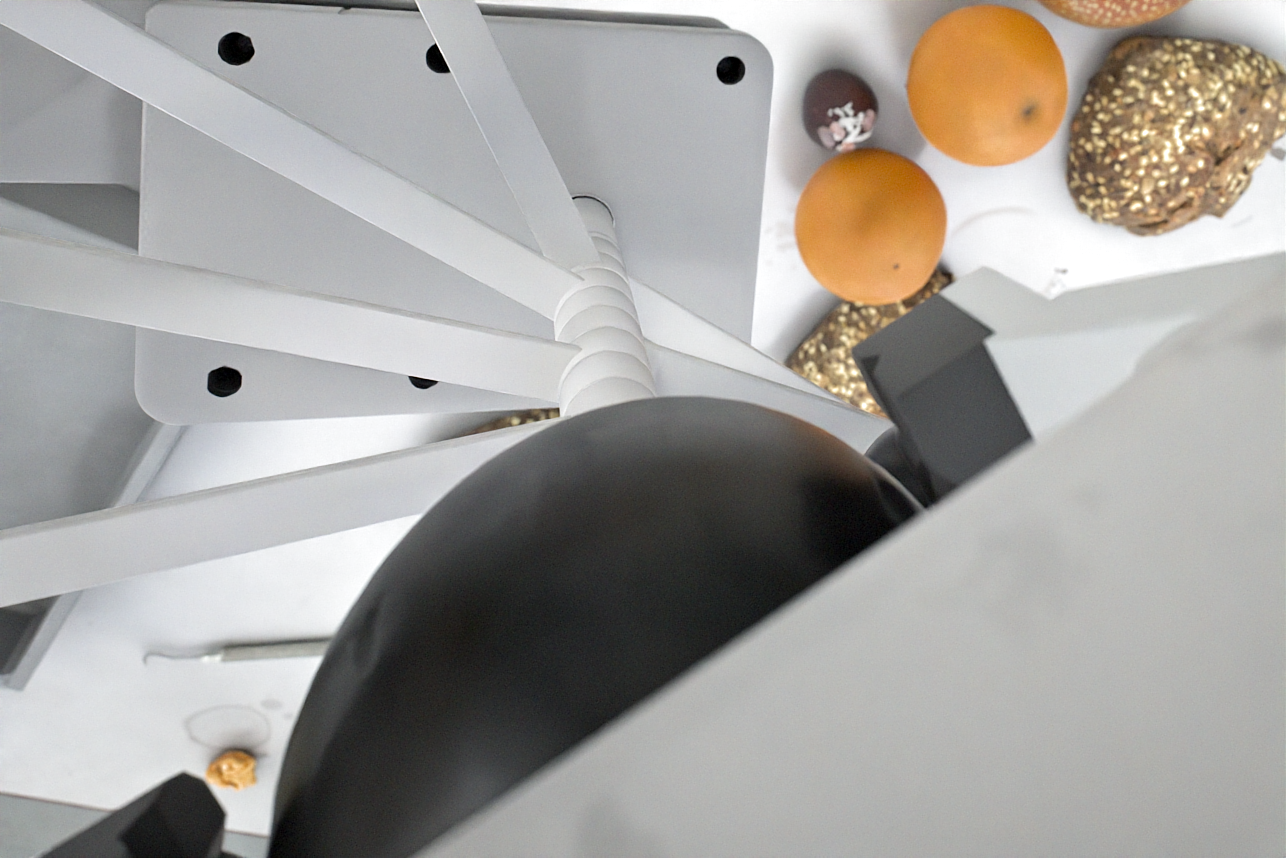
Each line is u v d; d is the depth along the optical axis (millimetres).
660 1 455
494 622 71
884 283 455
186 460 534
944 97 429
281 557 572
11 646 542
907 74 487
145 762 633
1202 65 475
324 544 572
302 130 157
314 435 537
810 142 497
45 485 525
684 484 80
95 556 116
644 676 68
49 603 559
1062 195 530
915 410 79
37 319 482
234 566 571
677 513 77
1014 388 79
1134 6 447
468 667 70
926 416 79
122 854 71
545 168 182
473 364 149
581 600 71
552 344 154
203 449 532
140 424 516
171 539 119
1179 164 478
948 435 79
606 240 205
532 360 153
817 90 458
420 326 145
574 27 227
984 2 476
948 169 514
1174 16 491
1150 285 73
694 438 86
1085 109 491
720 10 461
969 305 87
